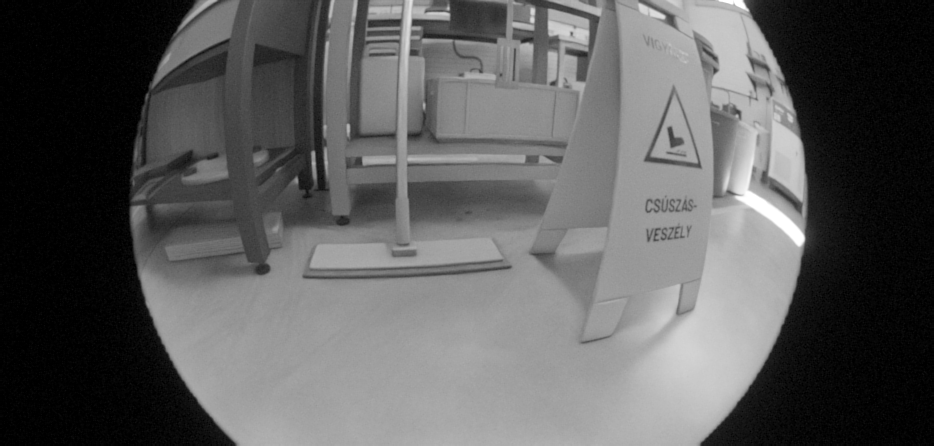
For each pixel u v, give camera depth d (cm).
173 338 22.1
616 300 40.5
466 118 75.8
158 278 33.7
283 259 56.6
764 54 146.7
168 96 60.9
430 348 40.0
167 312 26.9
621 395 29.9
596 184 58.1
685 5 286.5
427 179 76.0
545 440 25.0
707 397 22.8
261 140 85.6
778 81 135.2
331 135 65.7
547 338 42.5
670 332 40.2
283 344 35.1
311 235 68.0
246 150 42.4
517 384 34.1
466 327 44.7
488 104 76.0
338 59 59.6
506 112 77.8
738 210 102.7
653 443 19.5
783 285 39.0
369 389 31.4
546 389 33.0
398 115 54.6
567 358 38.2
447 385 33.7
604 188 58.9
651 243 40.0
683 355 34.1
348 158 79.6
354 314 44.9
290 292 47.1
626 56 35.4
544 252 67.1
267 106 82.1
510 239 73.3
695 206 40.6
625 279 40.1
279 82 80.5
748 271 53.3
